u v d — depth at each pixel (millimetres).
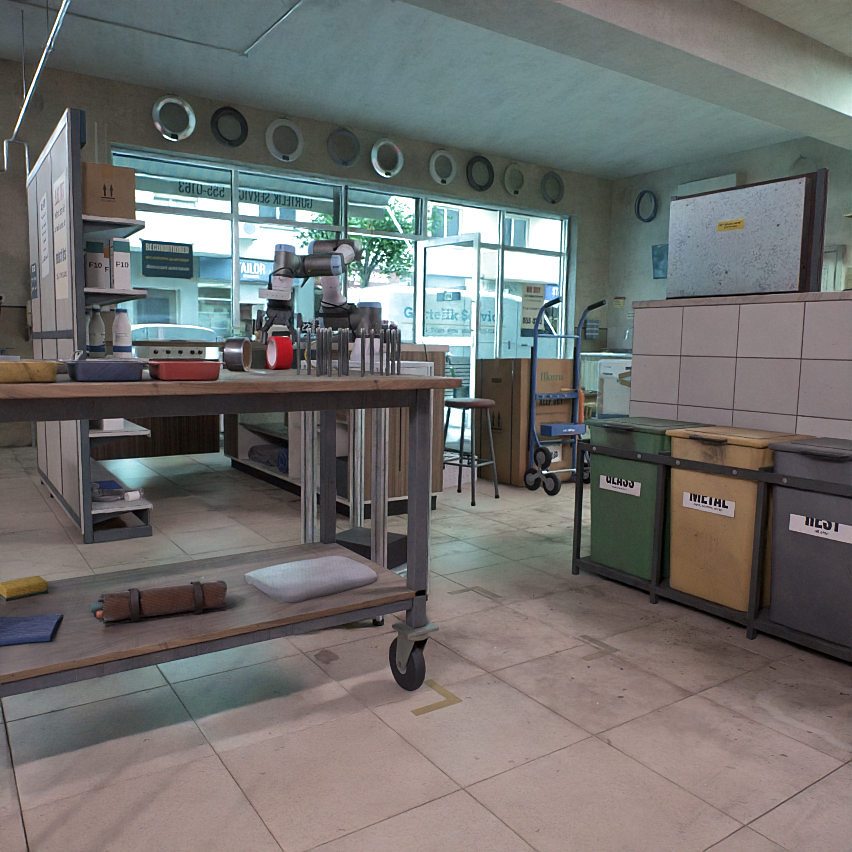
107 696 1915
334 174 7791
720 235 2975
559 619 2519
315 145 7637
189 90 6763
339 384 1635
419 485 1871
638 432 2718
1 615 1674
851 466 2080
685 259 3120
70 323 3305
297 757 1647
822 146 7713
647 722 1826
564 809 1474
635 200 9815
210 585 1712
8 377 1296
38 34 5536
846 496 2099
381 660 2168
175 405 1512
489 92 6708
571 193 9714
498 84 6498
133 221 3319
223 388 1488
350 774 1586
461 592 2780
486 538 3576
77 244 3200
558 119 7466
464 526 3809
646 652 2252
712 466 2434
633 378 3202
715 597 2494
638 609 2626
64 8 3601
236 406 1585
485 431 5133
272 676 2050
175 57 5976
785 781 1577
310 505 2546
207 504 4228
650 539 2715
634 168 9431
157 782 1541
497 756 1666
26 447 6351
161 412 1498
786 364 2618
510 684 2026
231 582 1940
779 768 1626
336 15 5174
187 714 1830
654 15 4417
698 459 2508
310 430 2516
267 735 1739
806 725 1817
